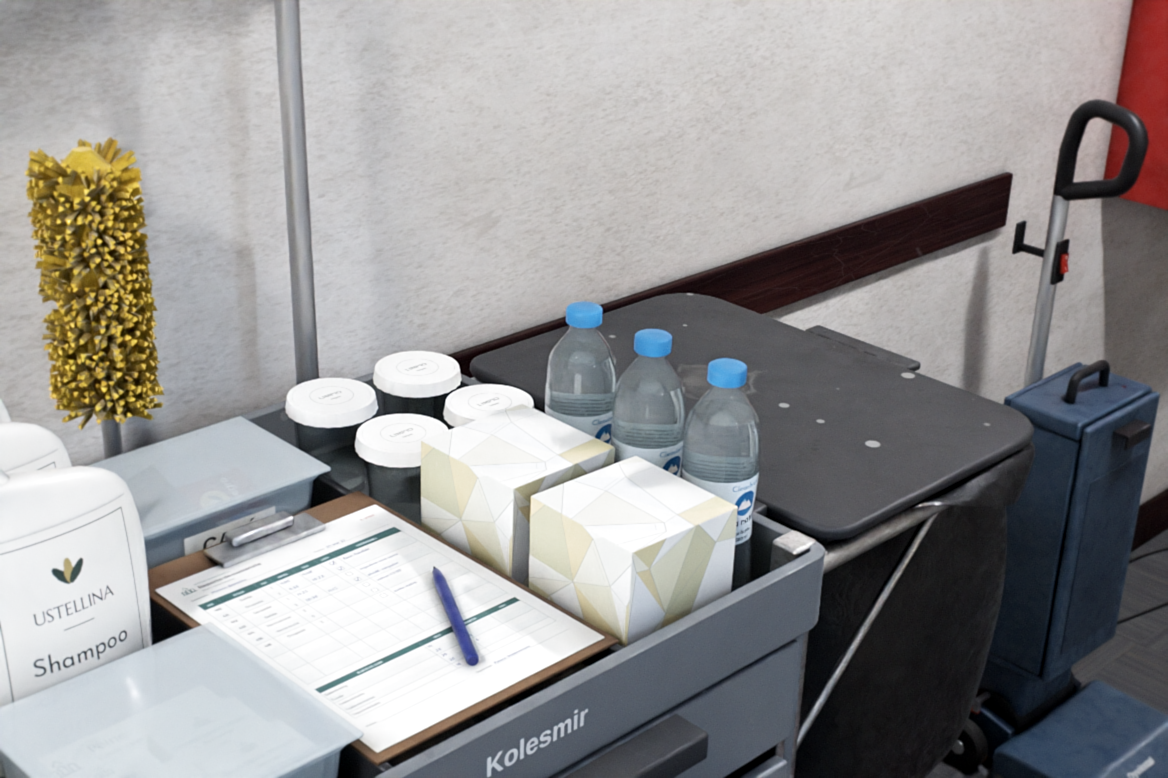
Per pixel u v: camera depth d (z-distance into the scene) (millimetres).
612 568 1278
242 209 1704
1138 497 2737
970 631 1714
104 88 1554
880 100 2418
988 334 2851
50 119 1526
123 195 1441
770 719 1421
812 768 1662
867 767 1680
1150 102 2860
